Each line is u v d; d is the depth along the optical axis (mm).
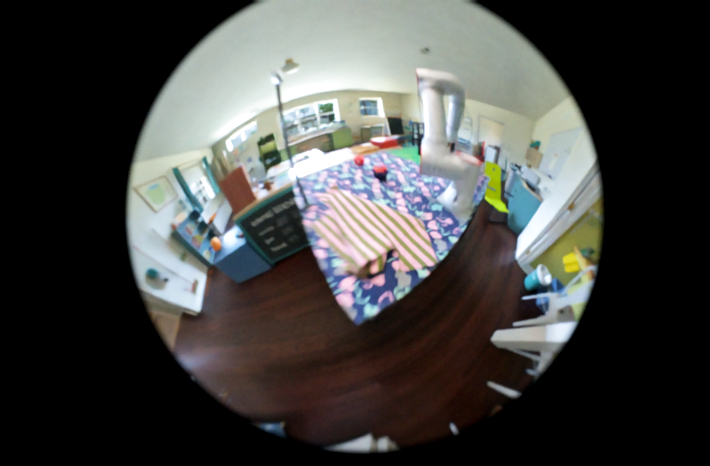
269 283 988
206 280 633
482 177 668
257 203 761
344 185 650
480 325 404
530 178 639
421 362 355
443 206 471
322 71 1196
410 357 425
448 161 349
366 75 1810
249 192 700
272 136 3015
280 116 279
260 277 1024
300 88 1781
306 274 1115
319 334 649
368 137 5185
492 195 1342
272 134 2968
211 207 1540
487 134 3659
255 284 936
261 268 1046
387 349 531
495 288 602
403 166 772
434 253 330
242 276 891
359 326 729
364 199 507
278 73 129
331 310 845
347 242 364
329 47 455
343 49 559
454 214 431
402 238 381
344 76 1742
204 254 821
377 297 264
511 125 1022
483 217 1369
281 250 1110
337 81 2043
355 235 391
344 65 1115
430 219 429
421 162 393
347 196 531
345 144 4299
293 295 927
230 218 2082
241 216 692
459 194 398
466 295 721
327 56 676
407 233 391
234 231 931
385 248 335
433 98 276
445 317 640
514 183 1213
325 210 519
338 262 347
